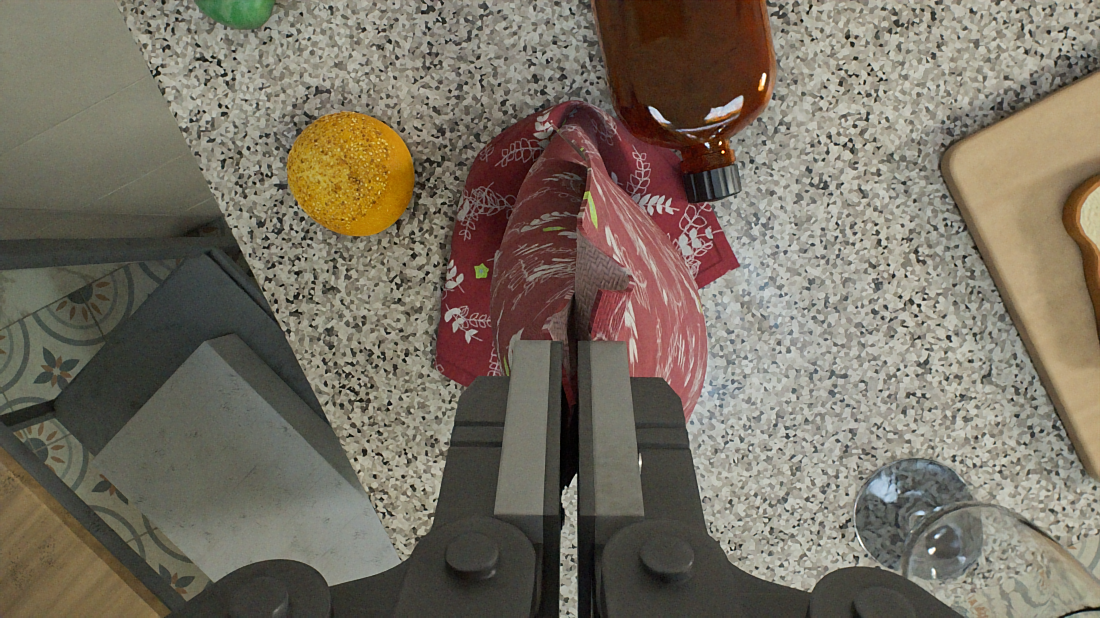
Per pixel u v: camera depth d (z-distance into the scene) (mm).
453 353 501
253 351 1293
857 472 505
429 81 495
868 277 492
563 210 336
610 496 85
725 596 73
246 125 504
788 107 484
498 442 99
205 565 1232
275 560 76
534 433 94
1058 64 472
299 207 508
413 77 495
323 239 509
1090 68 472
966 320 491
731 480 510
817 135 485
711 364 503
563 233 290
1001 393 494
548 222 315
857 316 495
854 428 502
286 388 1283
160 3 499
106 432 1325
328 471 1204
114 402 1319
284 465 1208
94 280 1454
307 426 1240
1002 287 478
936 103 479
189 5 498
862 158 485
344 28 494
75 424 1327
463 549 76
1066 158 462
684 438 100
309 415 1274
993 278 483
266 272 513
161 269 1445
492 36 490
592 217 149
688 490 92
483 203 483
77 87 713
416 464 521
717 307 499
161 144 946
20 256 870
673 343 249
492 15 488
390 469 522
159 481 1222
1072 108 459
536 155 474
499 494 86
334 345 516
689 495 91
